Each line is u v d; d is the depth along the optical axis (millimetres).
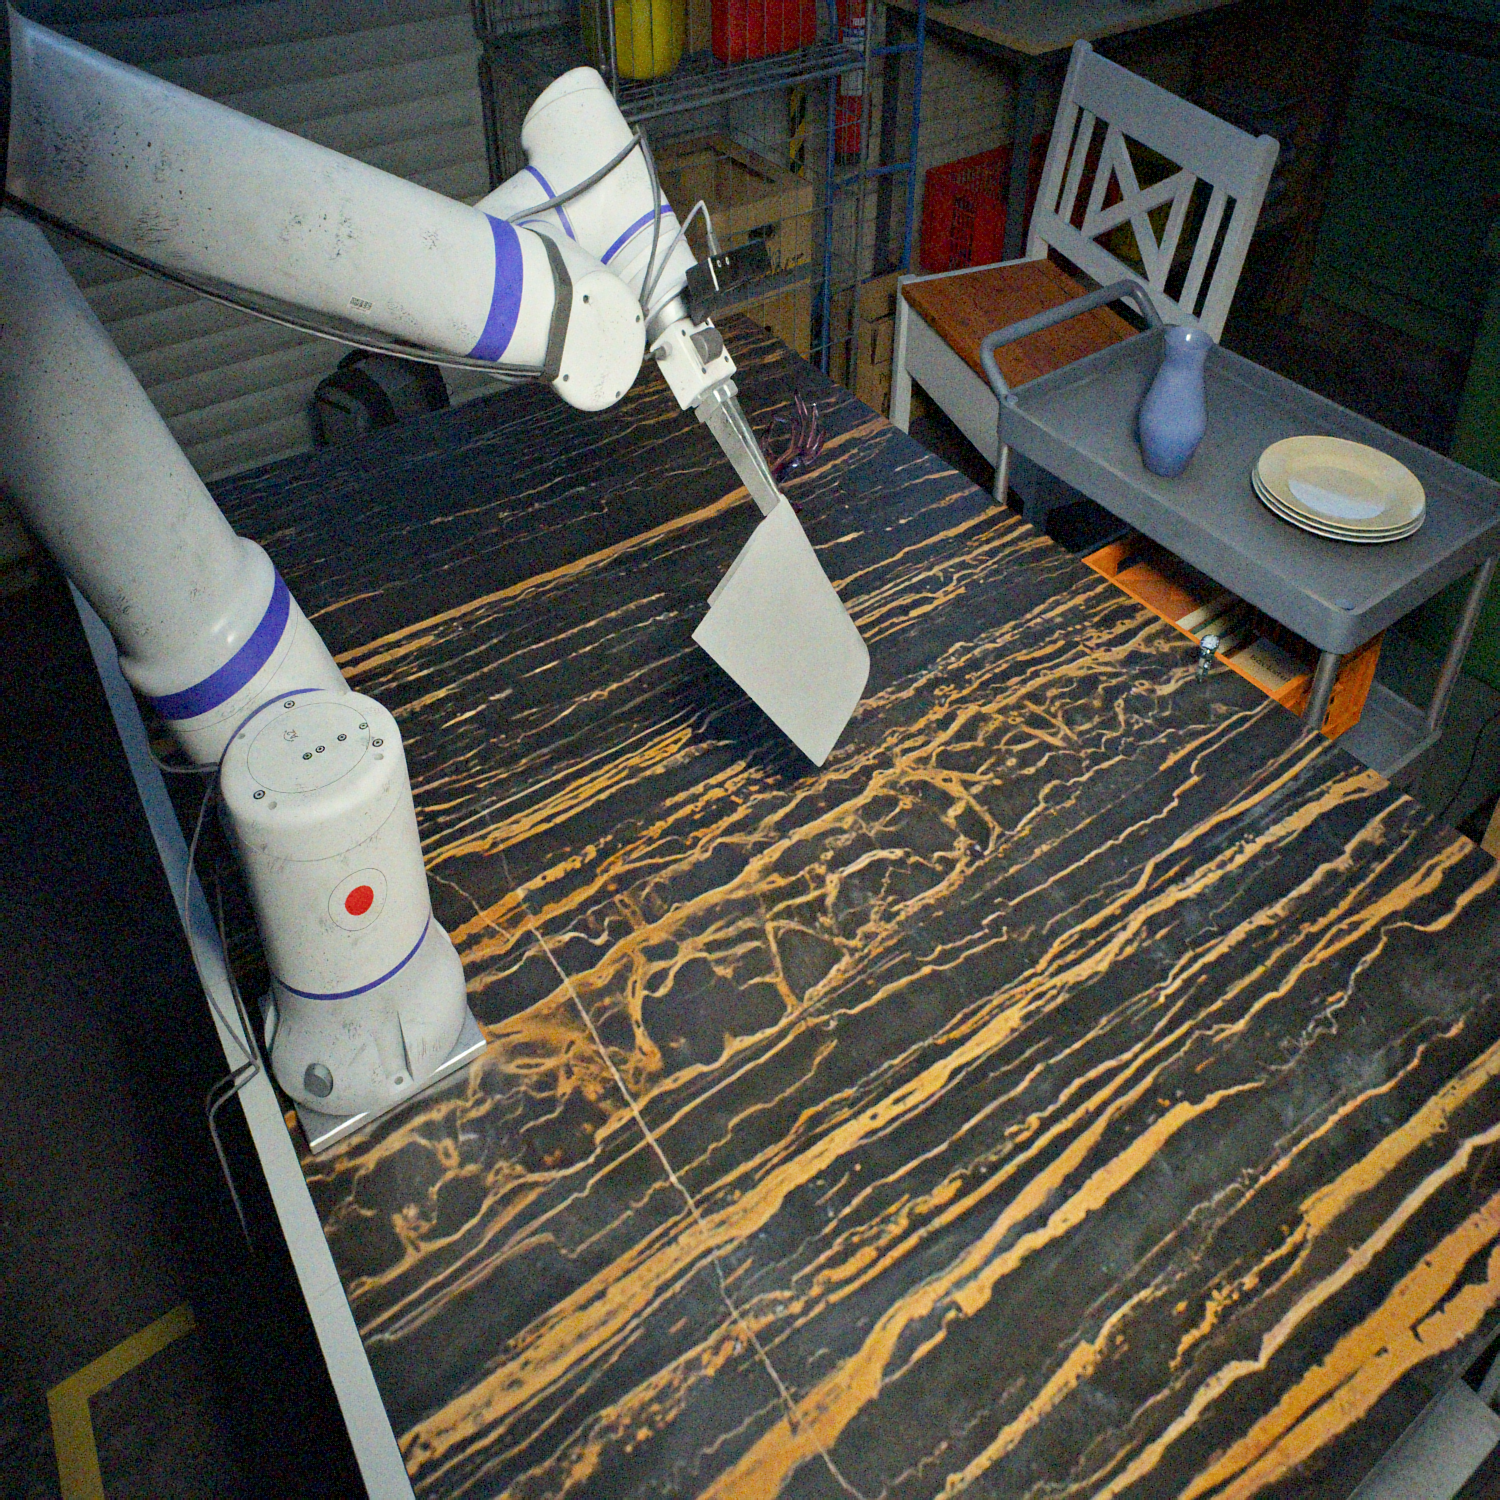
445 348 1010
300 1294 1956
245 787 1043
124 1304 1946
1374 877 1417
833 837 1456
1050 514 3615
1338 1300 1068
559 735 1584
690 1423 992
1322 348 4401
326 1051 1148
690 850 1440
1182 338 1875
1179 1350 1036
